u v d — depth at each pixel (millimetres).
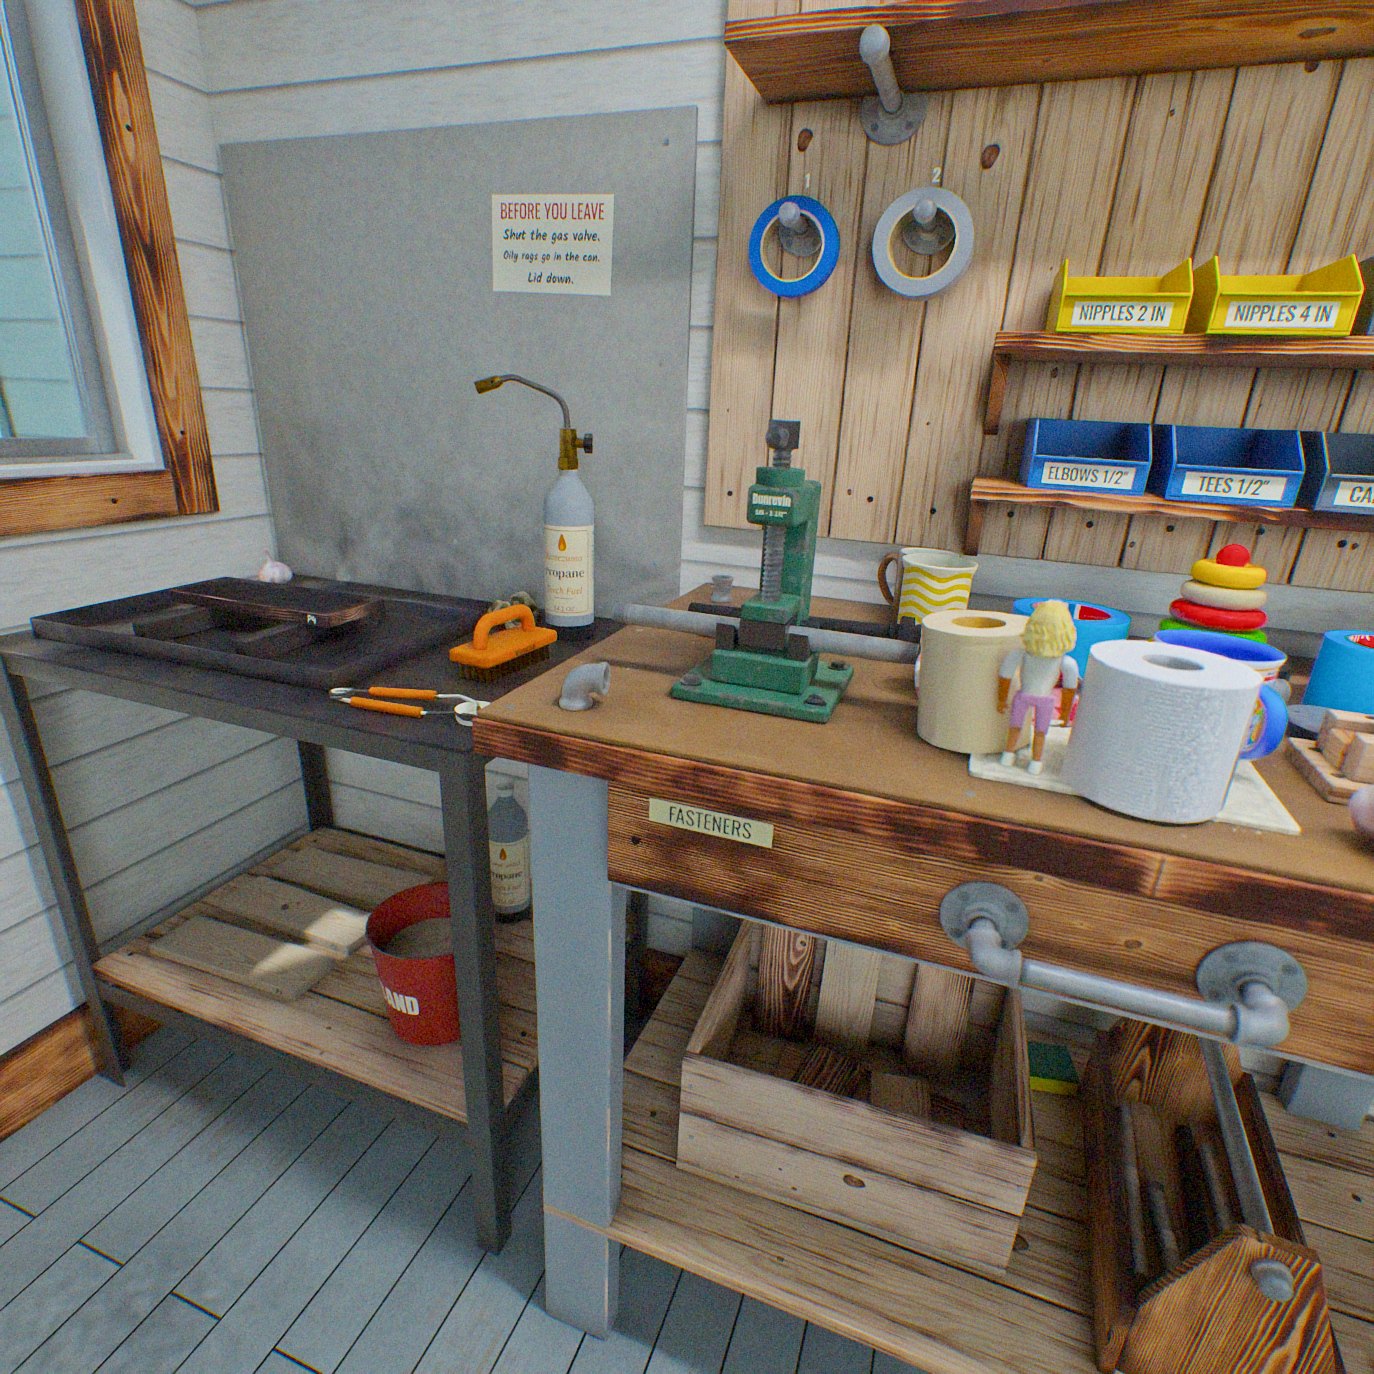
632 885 709
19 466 1117
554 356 1188
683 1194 959
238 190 1288
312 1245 1090
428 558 1391
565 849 750
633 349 1142
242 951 1274
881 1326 828
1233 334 746
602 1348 985
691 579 1239
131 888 1363
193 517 1359
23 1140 1223
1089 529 1001
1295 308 721
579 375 1184
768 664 719
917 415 1030
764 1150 933
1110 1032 1087
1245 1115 997
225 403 1380
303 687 942
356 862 1531
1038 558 1033
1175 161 855
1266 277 845
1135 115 854
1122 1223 833
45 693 1182
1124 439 947
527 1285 1052
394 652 1021
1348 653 739
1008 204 921
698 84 1012
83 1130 1243
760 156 996
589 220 1104
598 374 1173
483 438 1276
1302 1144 1062
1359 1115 1077
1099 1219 894
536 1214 1145
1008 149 904
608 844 704
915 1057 1124
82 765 1250
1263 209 842
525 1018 1190
